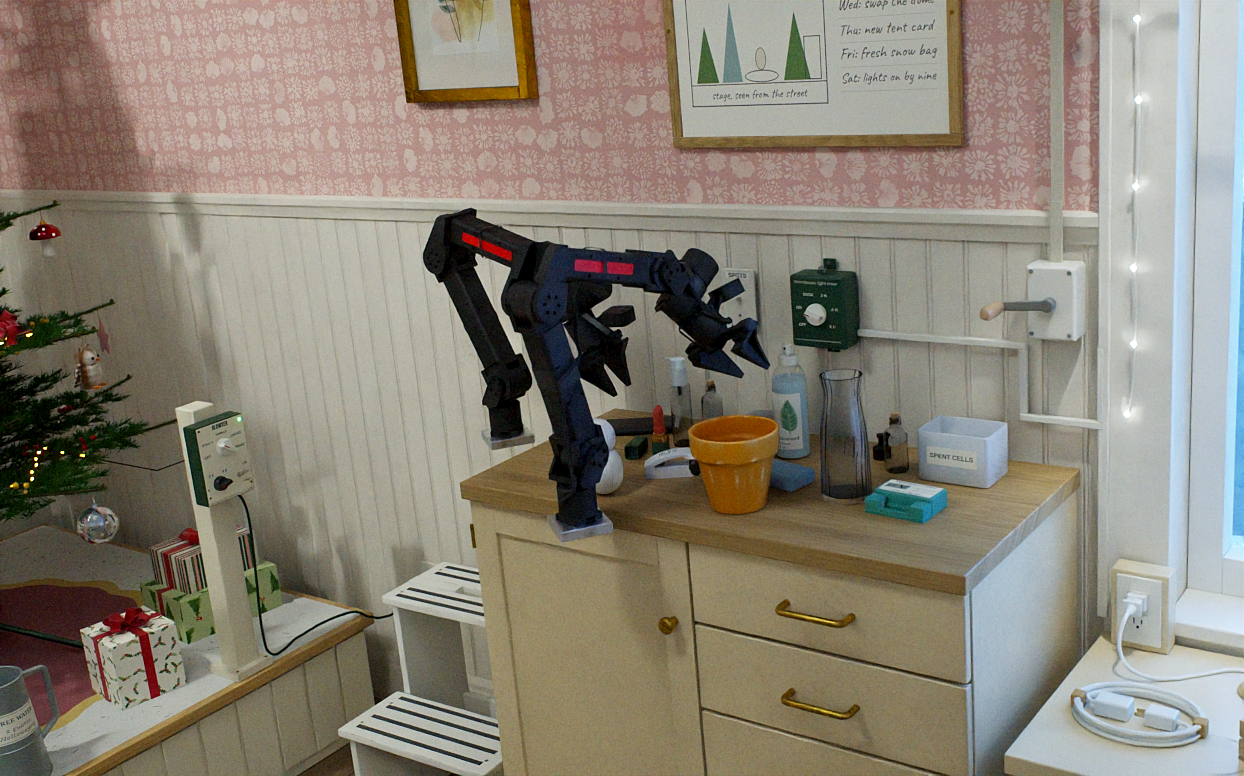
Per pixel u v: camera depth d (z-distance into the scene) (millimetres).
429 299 3079
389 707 2993
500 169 2855
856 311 2426
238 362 3555
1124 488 2227
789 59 2384
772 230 2496
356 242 3169
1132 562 2232
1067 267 2142
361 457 3365
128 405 3912
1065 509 2230
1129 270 2128
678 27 2498
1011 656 2093
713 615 2208
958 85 2211
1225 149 2111
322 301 3295
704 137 2521
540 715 2528
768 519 2161
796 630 2117
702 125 2524
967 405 2371
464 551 3235
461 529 3220
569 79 2688
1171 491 2189
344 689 3324
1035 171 2192
